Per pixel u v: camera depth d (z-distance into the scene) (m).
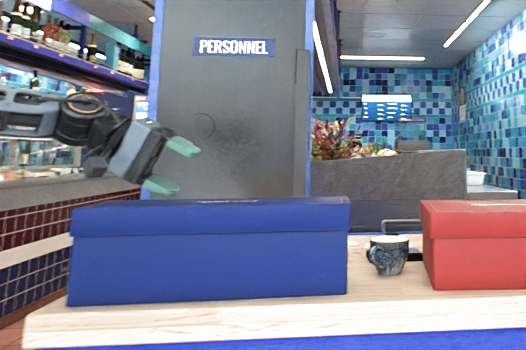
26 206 3.221
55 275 3.564
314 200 0.758
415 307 0.661
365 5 4.894
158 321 0.625
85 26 4.483
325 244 0.698
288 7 1.300
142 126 0.824
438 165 2.237
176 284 0.662
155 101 1.227
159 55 1.244
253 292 0.674
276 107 1.258
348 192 2.173
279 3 1.299
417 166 2.226
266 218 0.690
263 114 1.252
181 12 1.268
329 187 2.168
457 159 2.251
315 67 4.688
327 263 0.694
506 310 0.673
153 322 0.624
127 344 0.618
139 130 0.823
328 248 0.698
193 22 1.267
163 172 1.206
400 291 0.707
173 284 0.662
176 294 0.660
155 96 1.229
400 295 0.688
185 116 1.231
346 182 2.180
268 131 1.248
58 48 4.130
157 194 1.198
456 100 8.131
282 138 1.249
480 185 2.649
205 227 0.677
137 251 0.663
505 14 5.243
